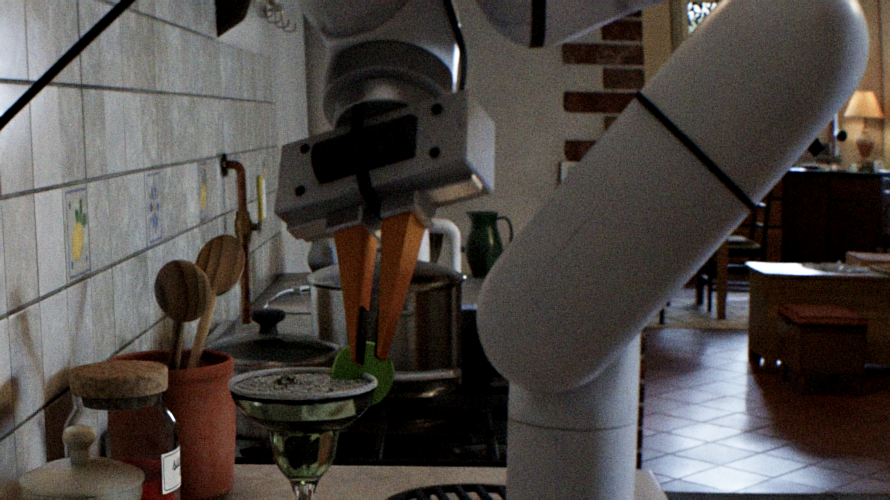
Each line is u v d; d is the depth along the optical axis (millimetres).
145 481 1185
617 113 3912
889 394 6004
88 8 1476
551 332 661
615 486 768
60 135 1378
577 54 3897
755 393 6134
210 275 1447
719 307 8364
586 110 3931
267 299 2813
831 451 5002
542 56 3930
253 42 2917
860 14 569
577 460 762
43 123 1314
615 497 769
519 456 788
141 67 1749
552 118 3969
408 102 735
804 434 5297
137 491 1061
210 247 1457
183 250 2045
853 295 6409
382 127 724
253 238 2814
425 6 747
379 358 704
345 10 734
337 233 746
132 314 1708
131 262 1702
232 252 1451
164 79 1894
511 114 3998
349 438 1629
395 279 709
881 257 7384
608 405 755
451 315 1805
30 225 1281
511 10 722
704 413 5758
